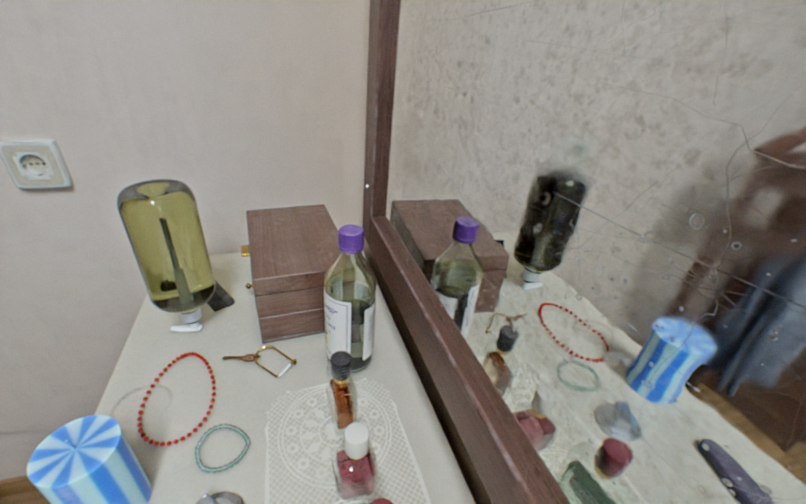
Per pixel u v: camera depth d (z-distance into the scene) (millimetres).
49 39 565
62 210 695
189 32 606
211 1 592
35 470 295
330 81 701
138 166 690
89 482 300
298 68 675
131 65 608
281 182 778
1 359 821
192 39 611
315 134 745
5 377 847
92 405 954
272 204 798
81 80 601
